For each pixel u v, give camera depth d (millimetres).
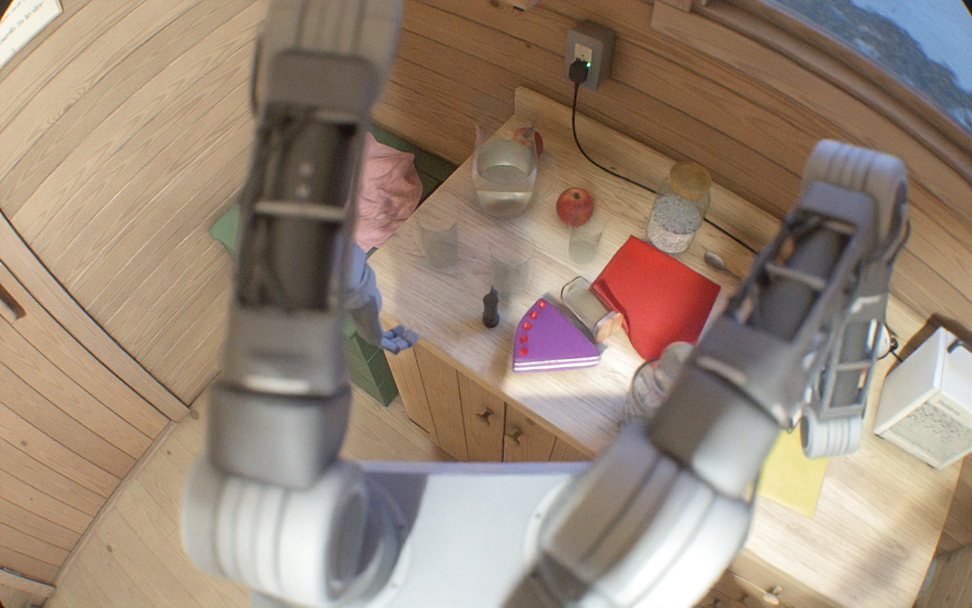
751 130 932
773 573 857
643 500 364
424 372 1187
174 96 1192
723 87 906
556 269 1064
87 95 971
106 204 1182
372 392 1754
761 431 376
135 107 1110
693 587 343
